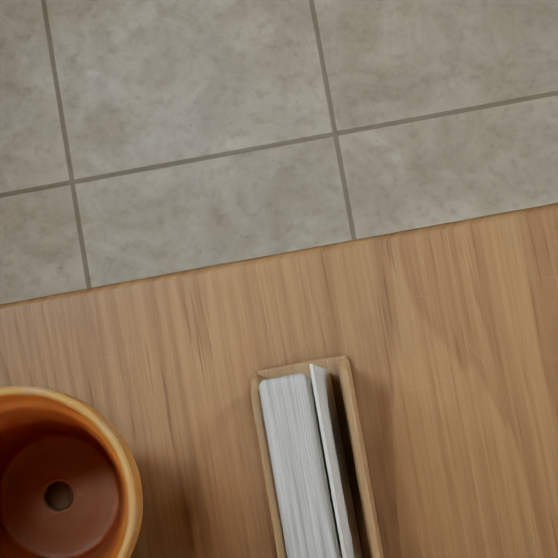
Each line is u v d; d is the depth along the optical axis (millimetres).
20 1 1897
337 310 1101
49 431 1077
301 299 1103
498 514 1082
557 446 1086
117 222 1864
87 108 1880
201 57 1881
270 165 1864
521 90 1862
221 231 1858
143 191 1867
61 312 1109
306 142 1866
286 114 1870
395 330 1098
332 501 991
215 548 1087
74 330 1107
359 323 1100
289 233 1855
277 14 1883
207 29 1885
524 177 1851
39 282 1860
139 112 1877
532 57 1866
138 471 998
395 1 1880
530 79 1863
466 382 1093
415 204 1853
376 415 1093
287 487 958
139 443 1097
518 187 1850
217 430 1096
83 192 1870
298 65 1876
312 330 1101
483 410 1090
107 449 1012
